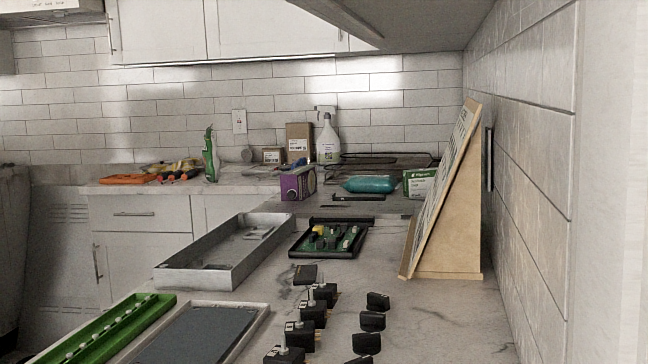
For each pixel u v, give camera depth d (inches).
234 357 28.00
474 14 44.05
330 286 34.82
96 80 108.96
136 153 110.04
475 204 37.40
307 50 86.52
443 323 31.52
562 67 16.76
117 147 110.66
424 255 38.76
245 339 29.57
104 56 107.70
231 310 33.48
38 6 87.22
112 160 111.40
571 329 16.22
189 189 81.35
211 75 103.97
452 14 43.43
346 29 51.86
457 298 35.06
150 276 87.74
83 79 109.50
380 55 96.98
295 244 46.82
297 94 101.25
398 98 97.67
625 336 10.64
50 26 107.12
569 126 15.86
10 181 110.94
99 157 111.88
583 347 12.39
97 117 110.37
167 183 84.82
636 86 9.83
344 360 27.75
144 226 85.95
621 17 10.03
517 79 26.68
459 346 28.70
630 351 10.67
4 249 109.33
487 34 43.76
